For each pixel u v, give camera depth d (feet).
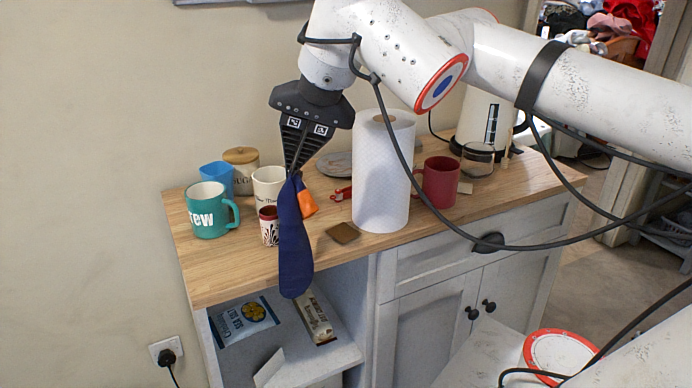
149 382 4.476
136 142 3.348
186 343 4.462
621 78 1.429
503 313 4.253
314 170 3.844
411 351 3.823
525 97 1.592
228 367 3.542
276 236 2.867
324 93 1.886
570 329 6.137
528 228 3.769
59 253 3.469
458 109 4.678
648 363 1.246
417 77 1.466
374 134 2.677
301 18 3.484
